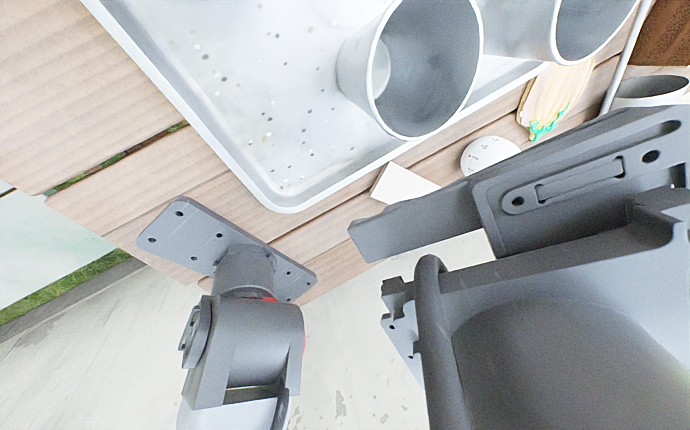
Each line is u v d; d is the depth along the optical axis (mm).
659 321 58
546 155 62
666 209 51
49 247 469
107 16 120
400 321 82
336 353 373
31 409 541
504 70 236
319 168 231
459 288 70
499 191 71
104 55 142
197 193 208
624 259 53
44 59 135
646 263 53
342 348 375
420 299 62
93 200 184
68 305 855
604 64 284
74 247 485
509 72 236
